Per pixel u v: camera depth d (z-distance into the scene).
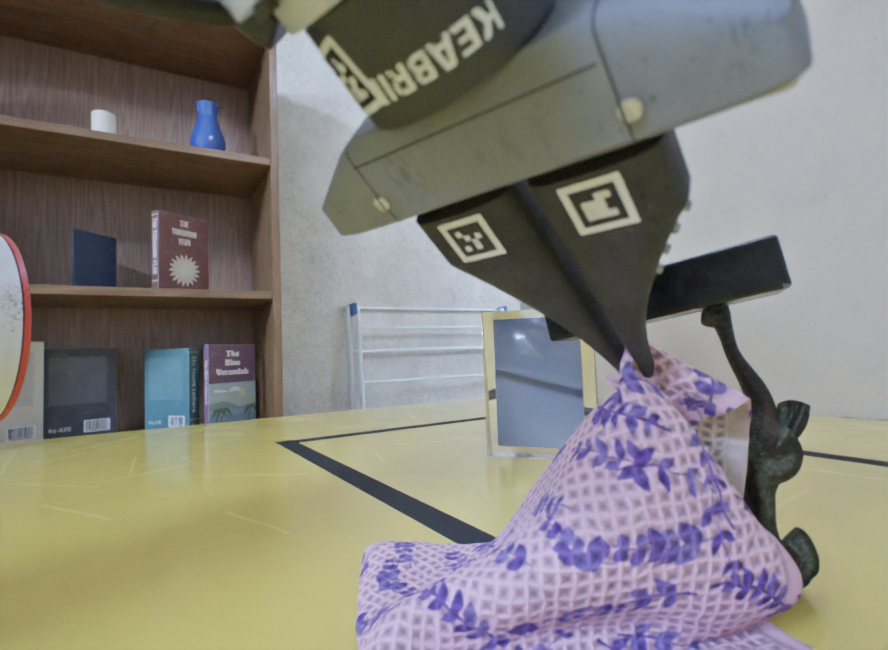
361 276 1.586
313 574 0.290
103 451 0.728
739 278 0.244
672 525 0.184
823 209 0.821
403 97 0.117
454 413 1.031
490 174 0.141
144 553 0.331
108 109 1.252
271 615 0.245
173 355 1.146
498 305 1.854
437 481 0.489
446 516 0.383
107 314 1.222
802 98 0.845
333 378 1.517
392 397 1.612
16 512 0.436
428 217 0.174
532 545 0.191
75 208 1.204
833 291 0.810
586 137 0.122
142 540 0.355
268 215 1.195
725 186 0.962
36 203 1.166
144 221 1.275
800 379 0.848
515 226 0.161
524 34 0.111
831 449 0.568
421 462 0.577
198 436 0.841
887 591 0.247
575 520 0.187
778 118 0.877
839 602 0.238
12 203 1.144
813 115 0.832
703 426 0.239
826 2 0.818
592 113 0.117
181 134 1.333
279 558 0.315
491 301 1.839
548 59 0.110
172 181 1.253
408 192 0.157
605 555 0.180
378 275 1.616
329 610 0.248
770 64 0.098
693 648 0.201
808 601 0.240
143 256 1.269
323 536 0.350
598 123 0.118
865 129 0.776
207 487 0.498
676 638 0.201
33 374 1.024
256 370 1.337
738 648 0.200
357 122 1.615
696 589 0.186
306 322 1.487
